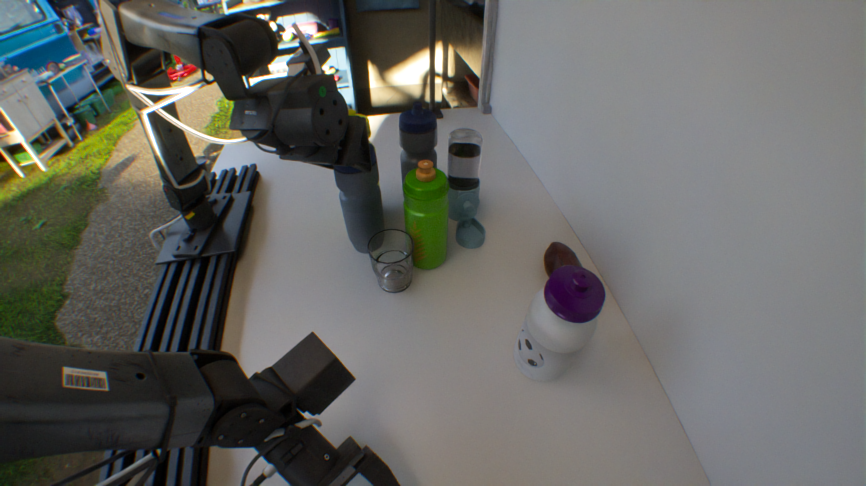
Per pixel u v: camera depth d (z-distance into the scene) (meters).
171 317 0.508
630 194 0.515
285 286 0.613
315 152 0.434
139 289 1.465
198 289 0.581
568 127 0.664
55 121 2.476
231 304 0.581
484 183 0.825
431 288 0.615
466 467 0.411
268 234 0.705
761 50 0.248
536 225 0.728
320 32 1.898
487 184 0.822
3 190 2.196
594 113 0.568
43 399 0.113
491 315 0.577
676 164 0.405
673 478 0.377
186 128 0.426
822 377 0.228
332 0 1.947
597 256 0.639
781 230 0.268
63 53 2.806
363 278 0.629
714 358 0.370
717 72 0.307
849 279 0.204
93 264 1.571
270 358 0.513
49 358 0.132
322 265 0.648
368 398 0.477
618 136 0.517
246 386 0.243
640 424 0.437
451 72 2.502
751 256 0.308
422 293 0.608
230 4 1.639
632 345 0.529
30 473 0.815
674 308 0.443
